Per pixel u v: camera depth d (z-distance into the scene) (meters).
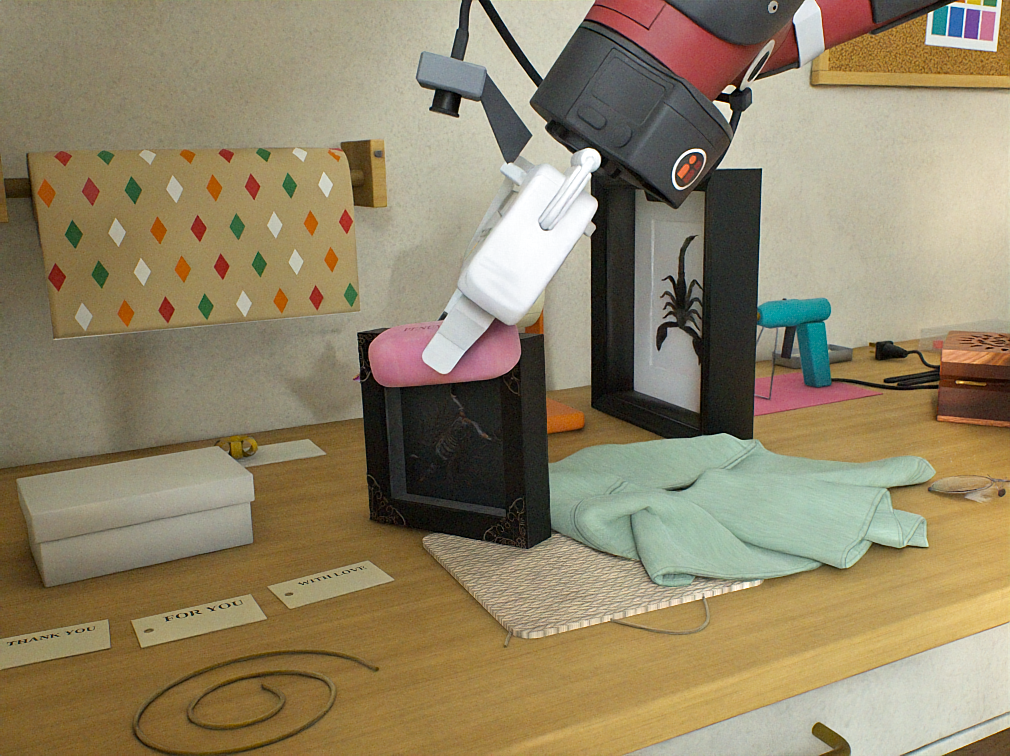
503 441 0.743
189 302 0.961
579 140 0.526
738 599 0.675
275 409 1.139
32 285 0.998
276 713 0.547
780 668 0.591
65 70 0.976
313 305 1.018
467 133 1.185
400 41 1.127
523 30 1.194
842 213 1.488
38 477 0.784
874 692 0.683
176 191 0.941
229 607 0.677
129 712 0.551
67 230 0.902
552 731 0.524
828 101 1.435
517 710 0.545
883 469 0.883
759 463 0.956
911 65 1.479
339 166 1.018
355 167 1.075
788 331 1.245
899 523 0.744
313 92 1.092
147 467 0.805
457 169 1.188
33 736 0.529
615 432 1.093
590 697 0.556
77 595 0.704
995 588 0.684
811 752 0.664
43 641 0.633
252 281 0.986
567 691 0.563
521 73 1.203
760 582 0.698
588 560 0.736
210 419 1.106
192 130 1.041
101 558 0.733
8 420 1.011
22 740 0.526
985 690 0.742
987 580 0.697
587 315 1.312
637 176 0.530
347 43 1.099
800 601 0.670
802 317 1.232
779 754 0.649
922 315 1.610
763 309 1.212
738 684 0.577
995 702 0.751
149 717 0.545
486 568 0.725
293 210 0.993
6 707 0.559
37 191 0.888
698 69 0.509
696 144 0.500
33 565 0.759
